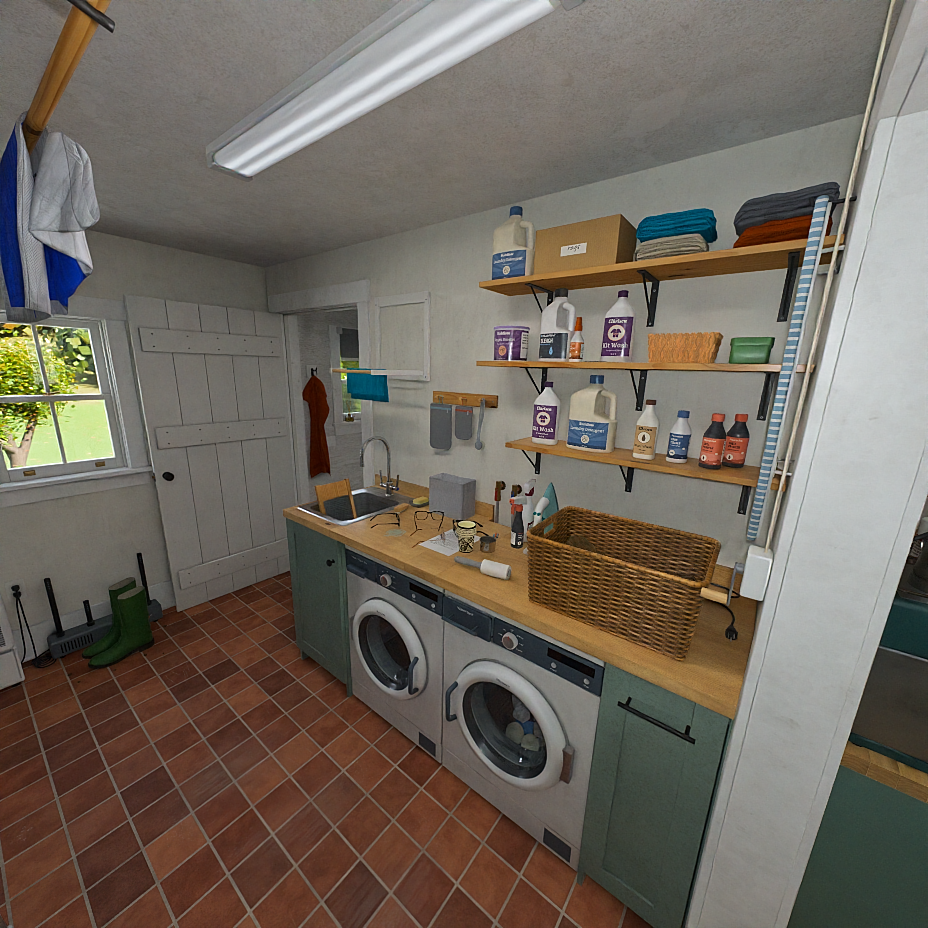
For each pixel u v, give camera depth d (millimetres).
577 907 1271
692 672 1009
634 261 1232
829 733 729
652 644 1078
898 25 521
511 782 1392
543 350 1553
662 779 1069
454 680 1552
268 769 1677
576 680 1207
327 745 1792
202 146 1295
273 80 985
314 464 3473
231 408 2730
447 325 1992
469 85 984
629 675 1066
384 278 2197
